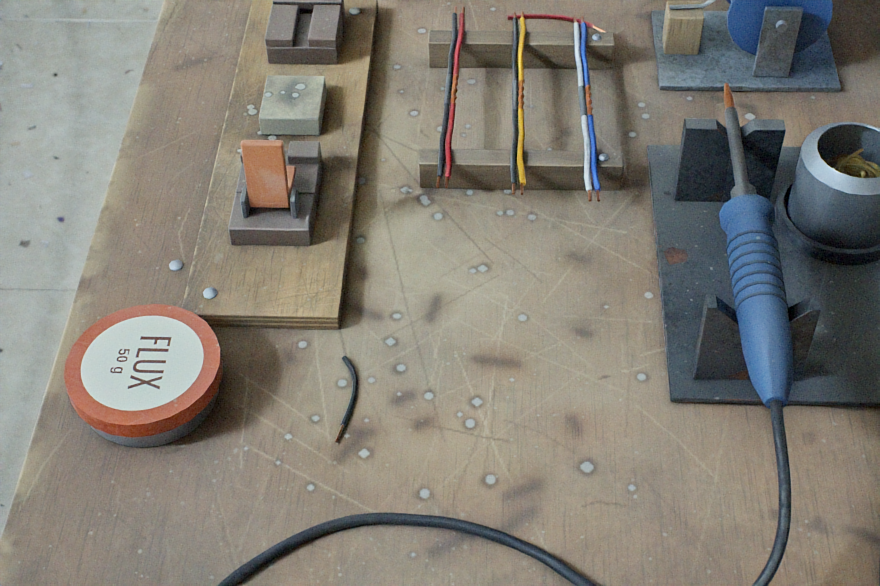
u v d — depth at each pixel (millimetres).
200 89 753
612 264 656
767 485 568
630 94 743
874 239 644
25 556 552
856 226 634
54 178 1954
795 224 657
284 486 573
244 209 647
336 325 628
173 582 543
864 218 630
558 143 717
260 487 573
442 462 580
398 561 547
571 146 715
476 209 684
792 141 714
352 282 652
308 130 707
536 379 609
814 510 560
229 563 548
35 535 559
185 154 716
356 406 601
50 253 1852
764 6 718
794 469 574
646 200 686
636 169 702
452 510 563
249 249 654
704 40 768
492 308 639
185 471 579
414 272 655
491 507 564
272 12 753
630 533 554
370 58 754
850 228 636
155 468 580
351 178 687
